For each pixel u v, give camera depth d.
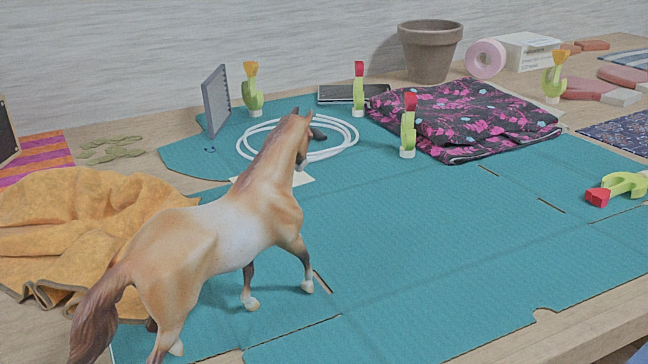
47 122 0.814
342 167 0.677
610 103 0.859
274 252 0.517
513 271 0.482
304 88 0.973
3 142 0.694
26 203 0.560
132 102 0.858
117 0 0.790
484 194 0.607
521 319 0.428
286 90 0.966
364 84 0.949
